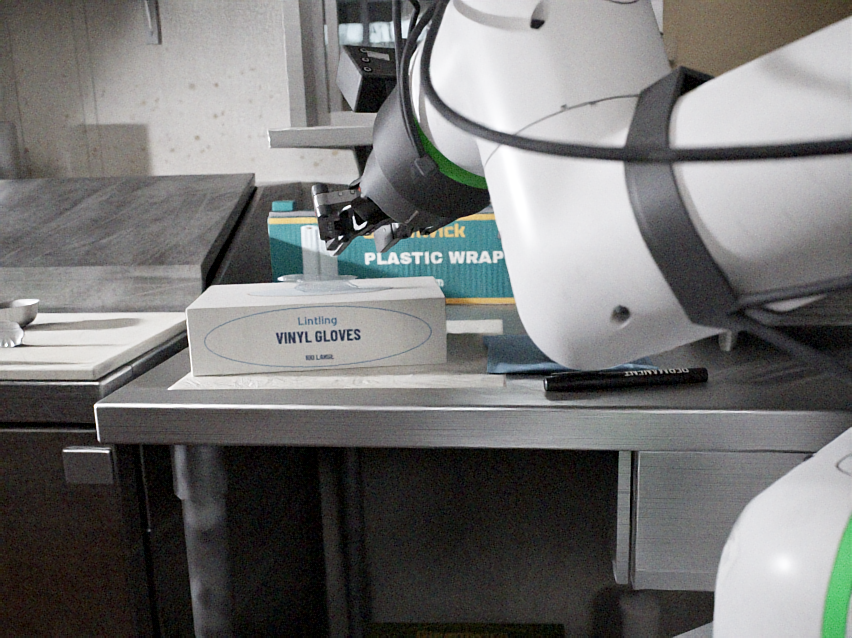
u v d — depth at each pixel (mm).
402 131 483
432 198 507
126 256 1000
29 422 757
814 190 277
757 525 315
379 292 775
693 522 647
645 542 655
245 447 1084
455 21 410
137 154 1406
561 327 369
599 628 1501
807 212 282
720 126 299
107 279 986
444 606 1528
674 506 646
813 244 288
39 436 745
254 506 1119
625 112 357
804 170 277
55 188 1180
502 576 1501
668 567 657
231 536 1030
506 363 717
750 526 320
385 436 645
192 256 988
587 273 346
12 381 725
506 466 1453
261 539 1148
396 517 1499
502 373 718
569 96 360
